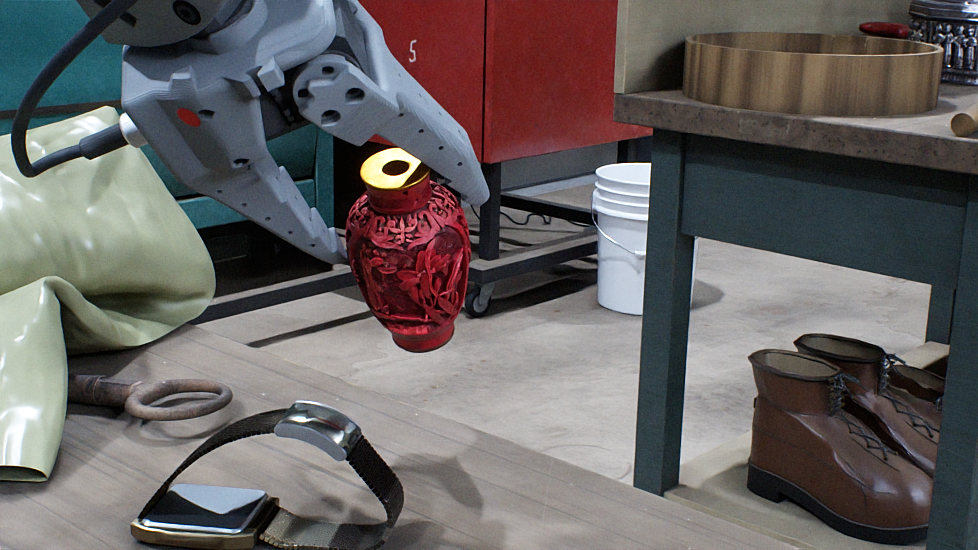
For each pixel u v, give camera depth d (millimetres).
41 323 459
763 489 1920
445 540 391
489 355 3206
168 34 359
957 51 1988
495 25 3277
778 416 1878
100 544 384
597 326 3455
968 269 1553
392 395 2924
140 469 436
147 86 366
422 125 397
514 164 5100
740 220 1764
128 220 564
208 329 3356
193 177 387
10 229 517
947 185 1562
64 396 450
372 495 421
